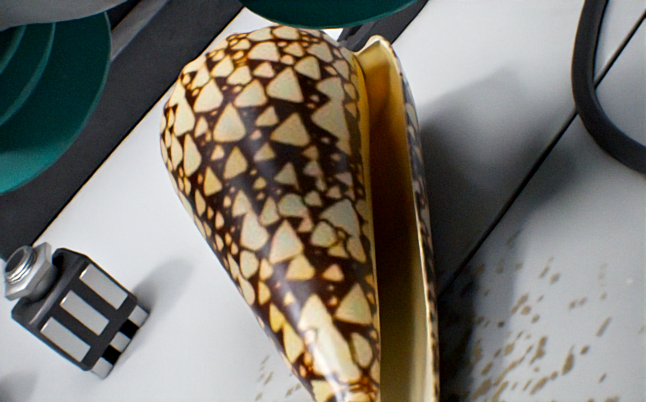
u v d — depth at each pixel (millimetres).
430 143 164
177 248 199
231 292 172
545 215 131
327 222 125
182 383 162
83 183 265
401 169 153
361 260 124
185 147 140
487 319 125
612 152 127
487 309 126
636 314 108
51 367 199
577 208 128
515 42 168
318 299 119
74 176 262
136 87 267
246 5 96
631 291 111
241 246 128
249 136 132
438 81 176
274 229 125
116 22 282
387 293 140
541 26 166
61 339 172
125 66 264
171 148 144
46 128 96
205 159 136
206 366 161
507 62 165
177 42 271
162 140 149
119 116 266
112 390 175
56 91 97
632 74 140
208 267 184
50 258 173
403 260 140
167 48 270
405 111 136
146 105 270
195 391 157
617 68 143
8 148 96
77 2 79
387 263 144
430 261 122
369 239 128
